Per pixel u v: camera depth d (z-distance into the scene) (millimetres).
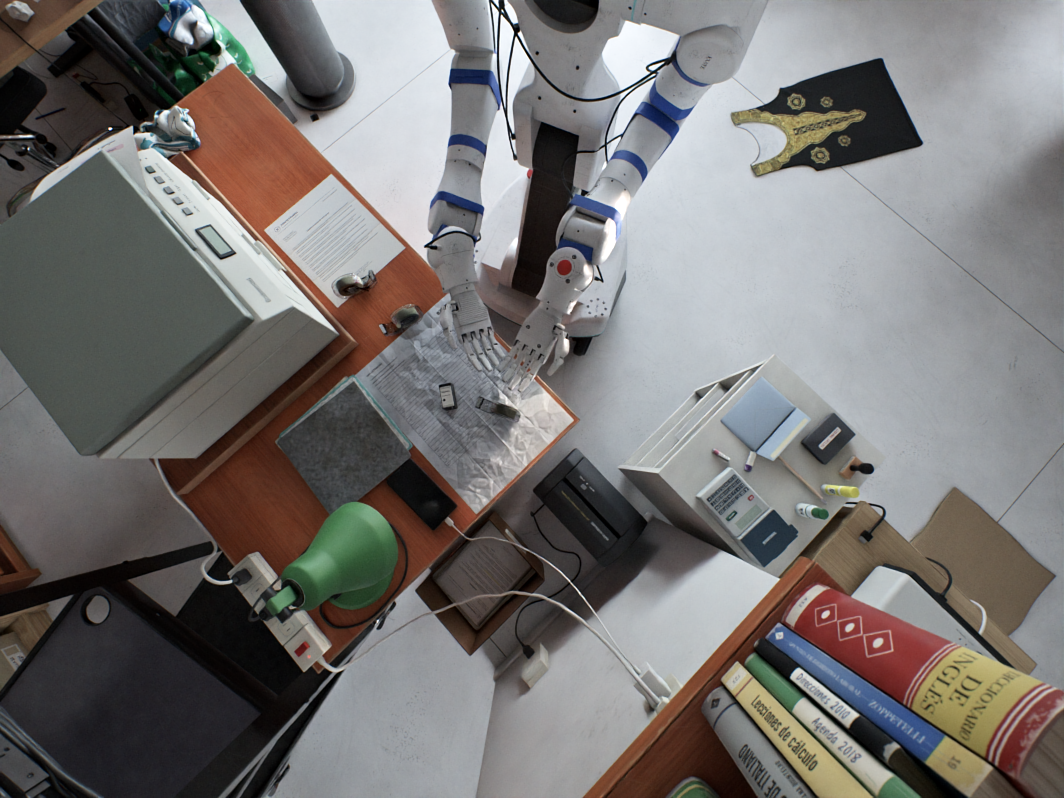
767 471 1063
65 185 771
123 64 1563
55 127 1953
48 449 1707
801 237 1830
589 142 889
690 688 432
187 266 742
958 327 1757
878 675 313
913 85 1949
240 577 858
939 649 295
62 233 755
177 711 939
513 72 1980
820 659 363
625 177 818
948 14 2012
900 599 918
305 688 1040
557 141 979
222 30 1795
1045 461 1664
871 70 1959
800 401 1091
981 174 1872
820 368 1734
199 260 746
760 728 380
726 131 1919
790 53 1984
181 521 1656
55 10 1169
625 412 1711
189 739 930
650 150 833
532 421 969
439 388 945
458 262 856
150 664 956
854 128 1911
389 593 910
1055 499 1640
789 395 1094
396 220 1860
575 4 627
